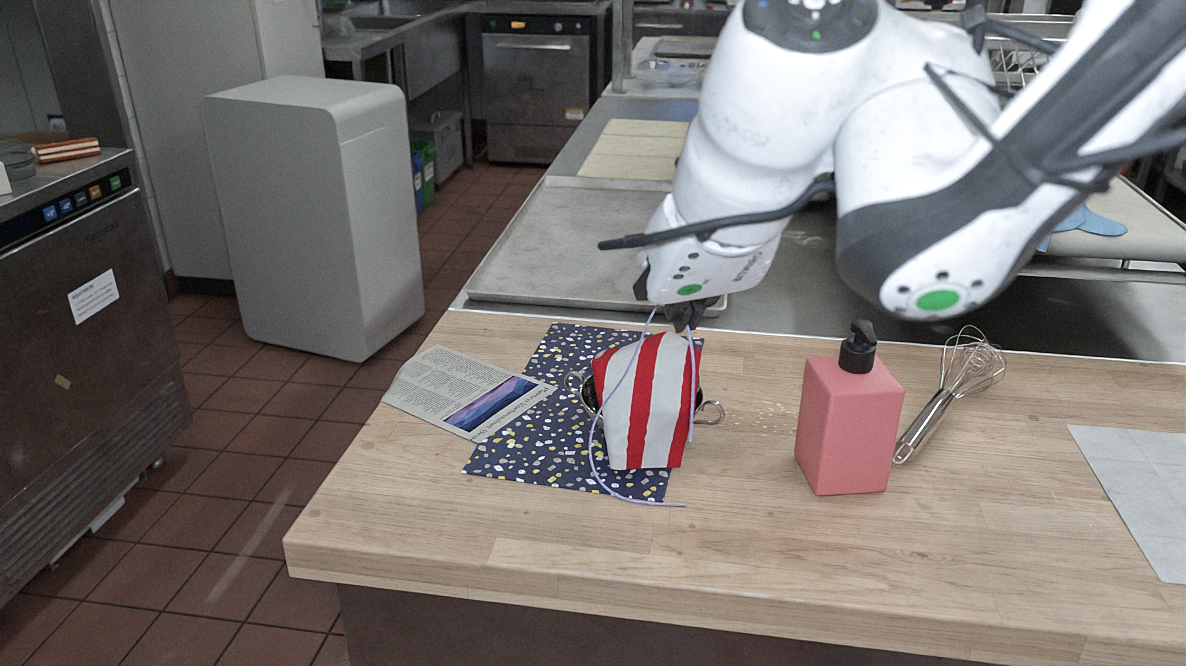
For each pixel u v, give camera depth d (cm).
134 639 188.2
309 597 199.5
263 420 265.4
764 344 119.8
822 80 45.5
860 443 87.1
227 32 295.2
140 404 219.9
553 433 99.7
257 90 277.5
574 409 104.3
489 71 478.8
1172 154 431.8
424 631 89.5
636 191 179.2
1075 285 137.9
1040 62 309.7
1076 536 84.5
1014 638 74.9
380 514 87.1
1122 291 135.9
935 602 76.6
